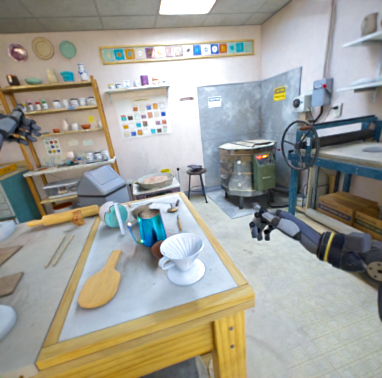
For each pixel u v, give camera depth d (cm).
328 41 194.4
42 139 263.4
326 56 198.9
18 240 86.5
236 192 266.1
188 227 79.7
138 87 253.8
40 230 93.1
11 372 37.9
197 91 290.8
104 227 88.3
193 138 312.6
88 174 195.9
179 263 50.5
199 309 45.3
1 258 73.0
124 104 272.9
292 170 181.9
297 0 223.0
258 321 125.5
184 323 45.3
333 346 107.9
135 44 256.2
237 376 60.2
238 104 311.6
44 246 79.1
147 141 296.9
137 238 76.4
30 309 50.8
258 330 120.4
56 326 45.5
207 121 307.9
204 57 278.4
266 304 135.7
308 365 101.4
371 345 106.3
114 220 82.6
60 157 273.8
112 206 83.2
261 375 99.9
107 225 89.8
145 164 306.8
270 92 292.1
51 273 63.1
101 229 86.9
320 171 218.2
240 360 58.0
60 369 40.6
